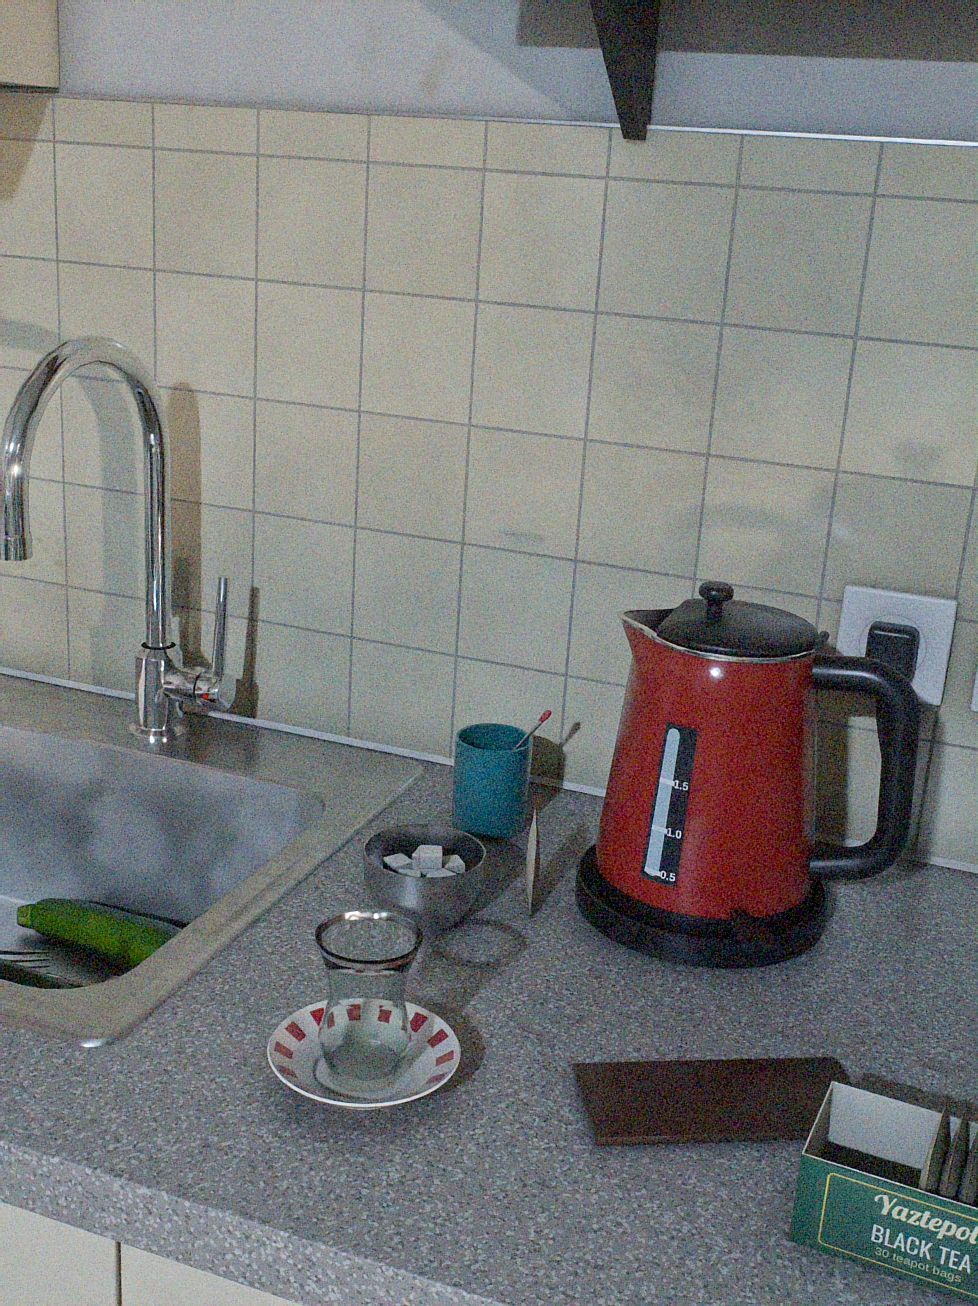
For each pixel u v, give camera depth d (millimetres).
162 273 1273
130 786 1290
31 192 1297
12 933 1310
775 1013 943
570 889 1089
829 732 1172
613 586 1203
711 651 963
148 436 1232
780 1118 824
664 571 1184
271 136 1203
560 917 1047
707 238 1102
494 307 1175
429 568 1258
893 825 995
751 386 1120
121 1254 824
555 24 1108
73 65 1259
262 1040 878
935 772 1150
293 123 1193
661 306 1128
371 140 1174
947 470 1086
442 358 1202
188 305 1272
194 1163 768
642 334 1139
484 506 1225
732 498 1148
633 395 1154
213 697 1276
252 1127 799
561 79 1117
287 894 1053
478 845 1045
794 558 1144
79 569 1388
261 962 963
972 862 1159
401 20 1149
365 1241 720
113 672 1407
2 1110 800
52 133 1274
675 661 971
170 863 1292
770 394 1117
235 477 1301
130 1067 844
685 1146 807
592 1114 817
